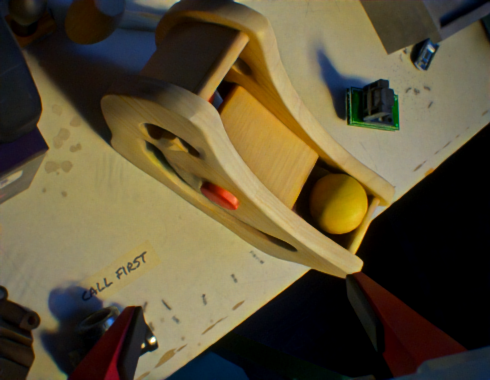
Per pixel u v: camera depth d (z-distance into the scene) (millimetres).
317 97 517
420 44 589
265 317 1282
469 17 512
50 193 398
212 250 455
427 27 496
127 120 331
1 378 322
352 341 1392
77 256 404
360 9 553
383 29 548
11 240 382
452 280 1580
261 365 760
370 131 543
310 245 378
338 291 1383
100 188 416
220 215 428
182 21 324
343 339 1379
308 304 1339
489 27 631
